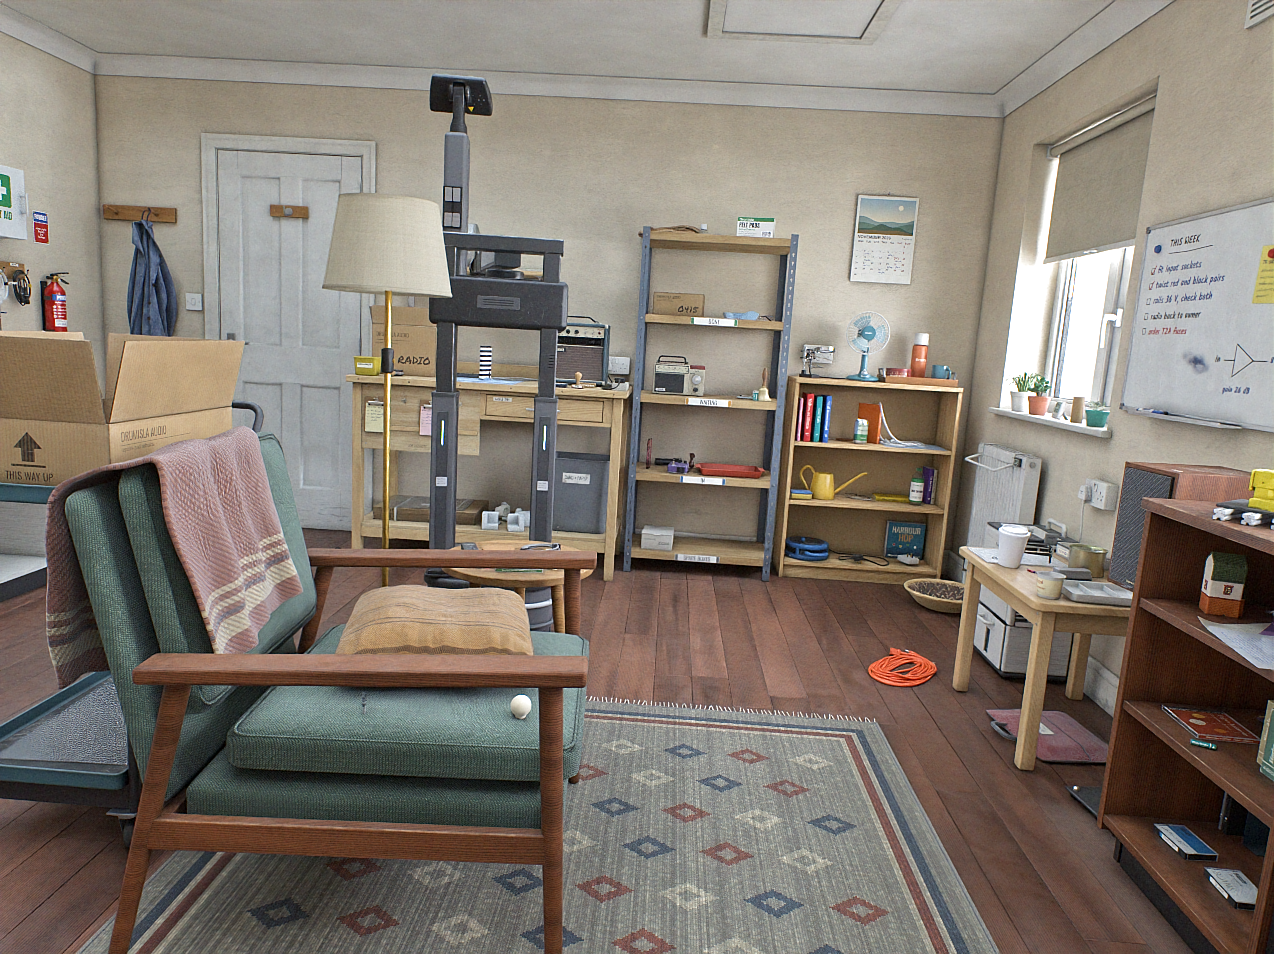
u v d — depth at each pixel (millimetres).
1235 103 2401
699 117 4236
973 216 4244
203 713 1592
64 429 1666
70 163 4226
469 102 2960
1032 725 2377
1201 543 1853
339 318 4492
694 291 4370
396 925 1624
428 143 4321
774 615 3659
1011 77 3820
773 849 1942
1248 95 2347
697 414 4469
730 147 4251
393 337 4101
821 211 4277
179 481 1426
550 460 2971
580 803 2086
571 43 3715
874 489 4462
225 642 1503
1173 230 2642
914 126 4192
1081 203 3519
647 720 2563
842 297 4338
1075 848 2028
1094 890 1869
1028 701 2370
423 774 1476
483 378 4077
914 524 4428
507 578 2139
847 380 4187
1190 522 1694
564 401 3903
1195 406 2473
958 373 4368
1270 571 1855
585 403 3900
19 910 1612
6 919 1586
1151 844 1845
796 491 4245
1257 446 2220
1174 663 1898
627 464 4530
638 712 2615
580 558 2053
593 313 4414
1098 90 3214
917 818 2108
